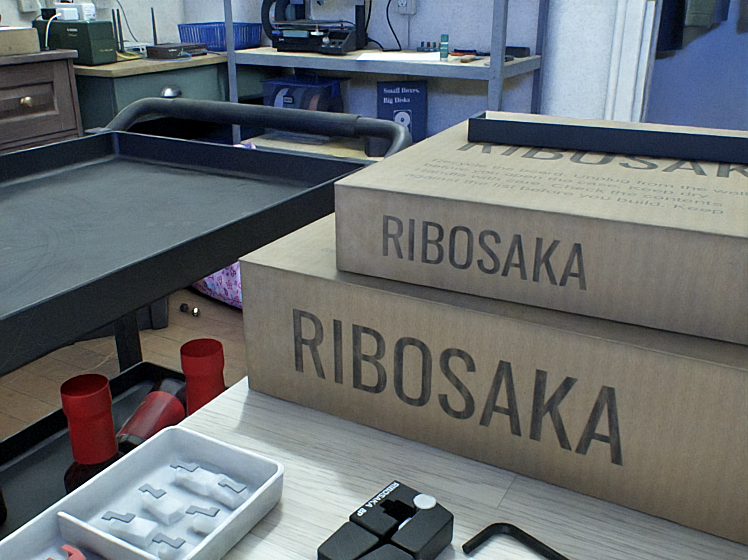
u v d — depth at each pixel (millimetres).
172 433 427
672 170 461
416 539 347
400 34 2871
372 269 438
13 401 1879
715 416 353
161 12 3231
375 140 2587
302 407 488
